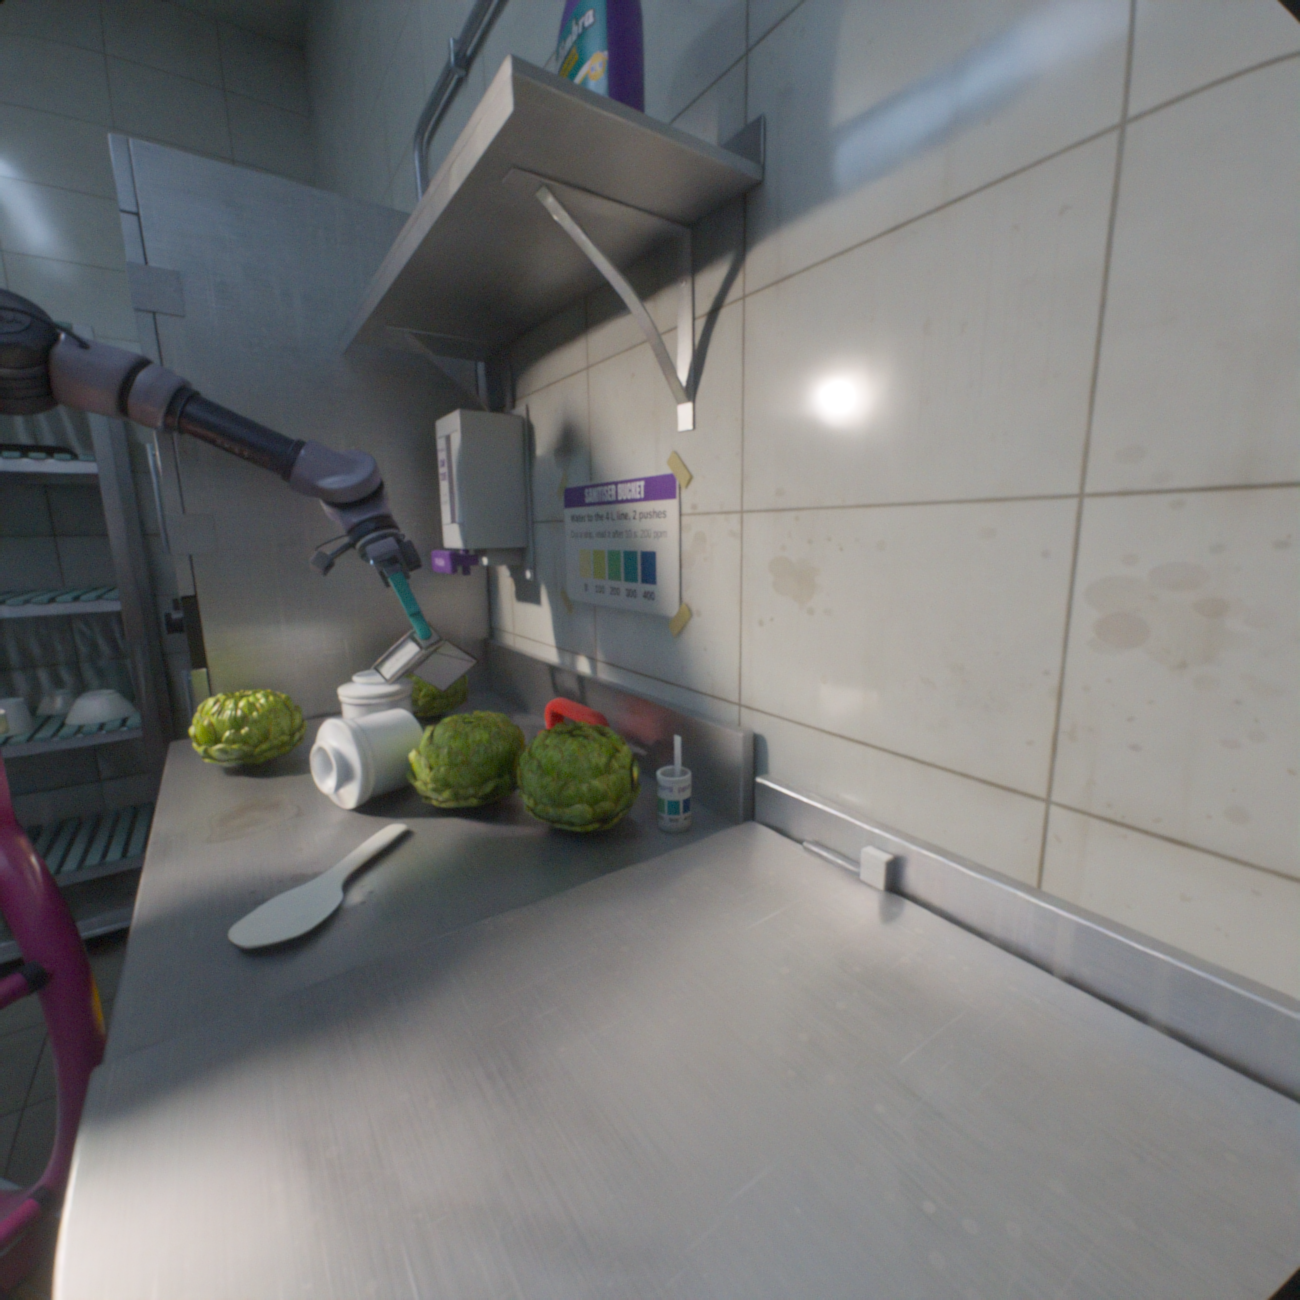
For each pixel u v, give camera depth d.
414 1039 0.355
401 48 1.281
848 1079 0.325
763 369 0.576
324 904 0.507
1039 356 0.388
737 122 0.567
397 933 0.477
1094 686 0.384
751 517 0.611
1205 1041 0.341
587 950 0.429
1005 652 0.426
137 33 1.855
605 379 0.797
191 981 0.430
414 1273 0.243
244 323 0.936
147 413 0.771
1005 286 0.399
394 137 1.388
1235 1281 0.231
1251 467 0.316
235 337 0.932
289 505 1.002
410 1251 0.251
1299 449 0.301
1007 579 0.419
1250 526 0.318
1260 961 0.335
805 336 0.533
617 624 0.841
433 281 0.754
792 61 0.512
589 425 0.842
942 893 0.462
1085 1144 0.289
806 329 0.531
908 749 0.497
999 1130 0.296
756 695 0.635
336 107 1.788
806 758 0.588
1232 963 0.345
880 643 0.507
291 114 2.095
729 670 0.664
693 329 0.649
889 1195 0.268
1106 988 0.378
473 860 0.584
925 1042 0.347
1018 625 0.417
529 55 0.860
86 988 0.704
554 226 0.624
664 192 0.564
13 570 1.867
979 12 0.394
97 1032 0.714
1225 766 0.337
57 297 1.840
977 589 0.437
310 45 1.969
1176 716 0.352
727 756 0.649
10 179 1.752
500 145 0.493
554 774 0.606
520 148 0.497
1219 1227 0.253
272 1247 0.253
